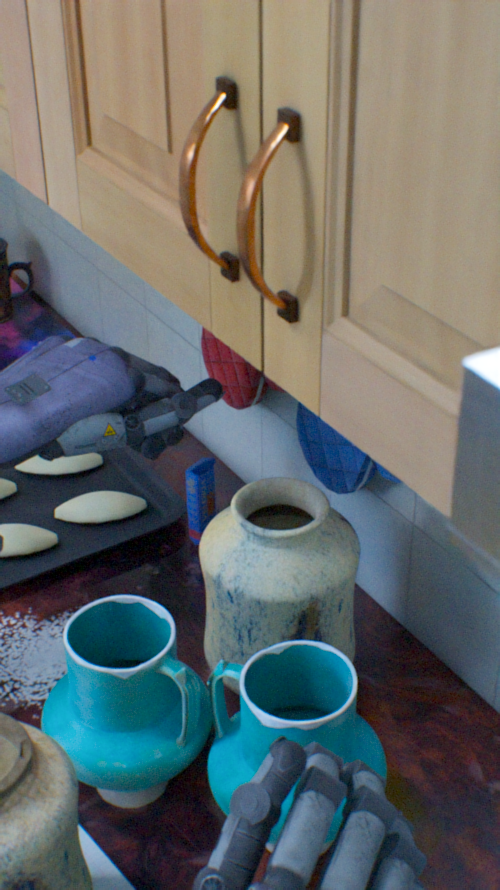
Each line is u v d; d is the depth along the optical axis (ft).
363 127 2.117
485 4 1.740
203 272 2.726
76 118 3.059
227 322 2.703
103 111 2.904
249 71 2.308
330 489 4.542
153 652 3.941
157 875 3.781
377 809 2.870
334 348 2.364
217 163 2.519
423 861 2.888
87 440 4.192
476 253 1.927
